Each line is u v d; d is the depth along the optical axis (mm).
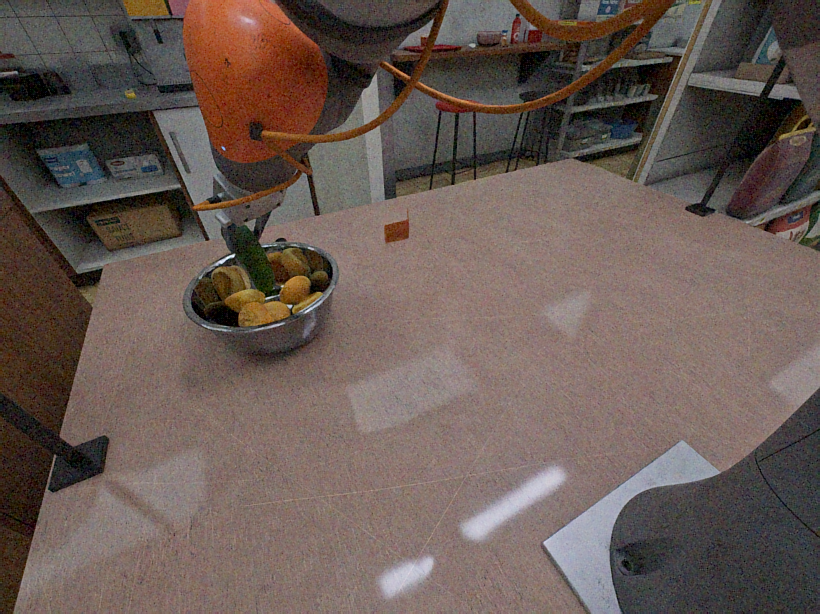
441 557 424
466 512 461
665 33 3620
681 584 324
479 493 479
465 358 661
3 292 734
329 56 362
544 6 2886
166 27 1723
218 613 386
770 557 260
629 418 563
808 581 241
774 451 284
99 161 2161
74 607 391
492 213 1116
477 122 3221
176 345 692
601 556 415
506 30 2747
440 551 429
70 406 588
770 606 257
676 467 494
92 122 2047
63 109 1532
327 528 448
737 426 551
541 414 570
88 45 1878
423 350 677
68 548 434
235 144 361
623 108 3923
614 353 668
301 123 351
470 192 1241
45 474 685
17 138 1818
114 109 1605
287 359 663
